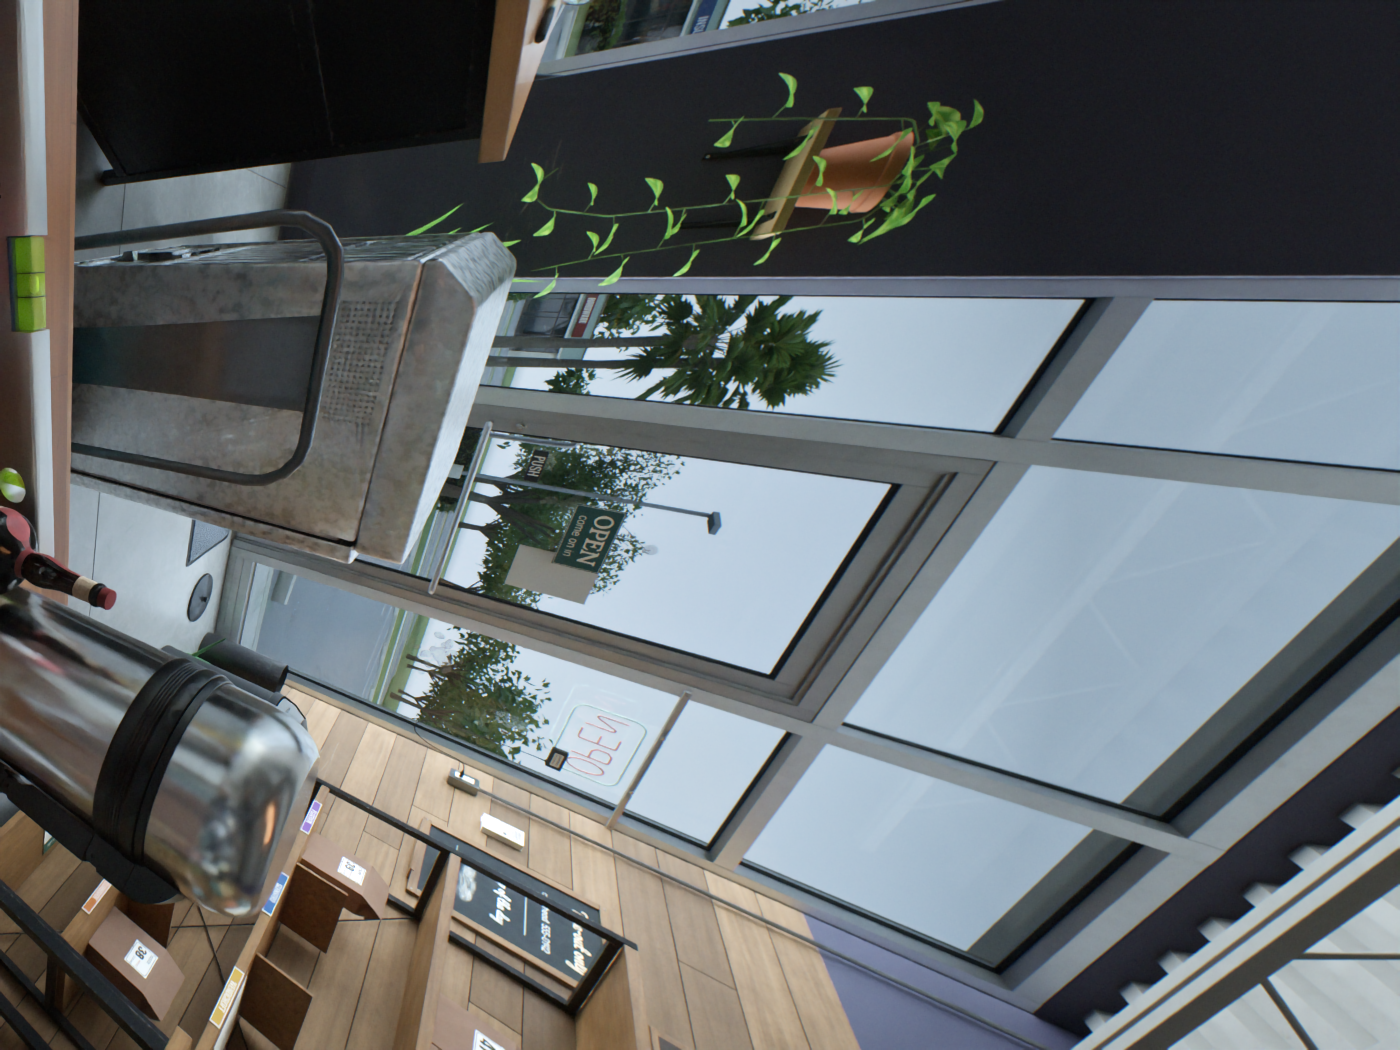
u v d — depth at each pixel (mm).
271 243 1717
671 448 2072
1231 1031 1483
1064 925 1779
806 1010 1825
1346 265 1230
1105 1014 1736
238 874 263
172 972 1701
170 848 280
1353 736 1403
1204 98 1281
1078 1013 1776
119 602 2397
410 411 1029
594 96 1882
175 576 2800
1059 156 1404
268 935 1815
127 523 2256
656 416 2053
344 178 2403
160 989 1657
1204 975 1346
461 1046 1530
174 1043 1226
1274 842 1501
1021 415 1605
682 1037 1747
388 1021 1766
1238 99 1258
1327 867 1230
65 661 345
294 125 1178
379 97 1052
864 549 1843
